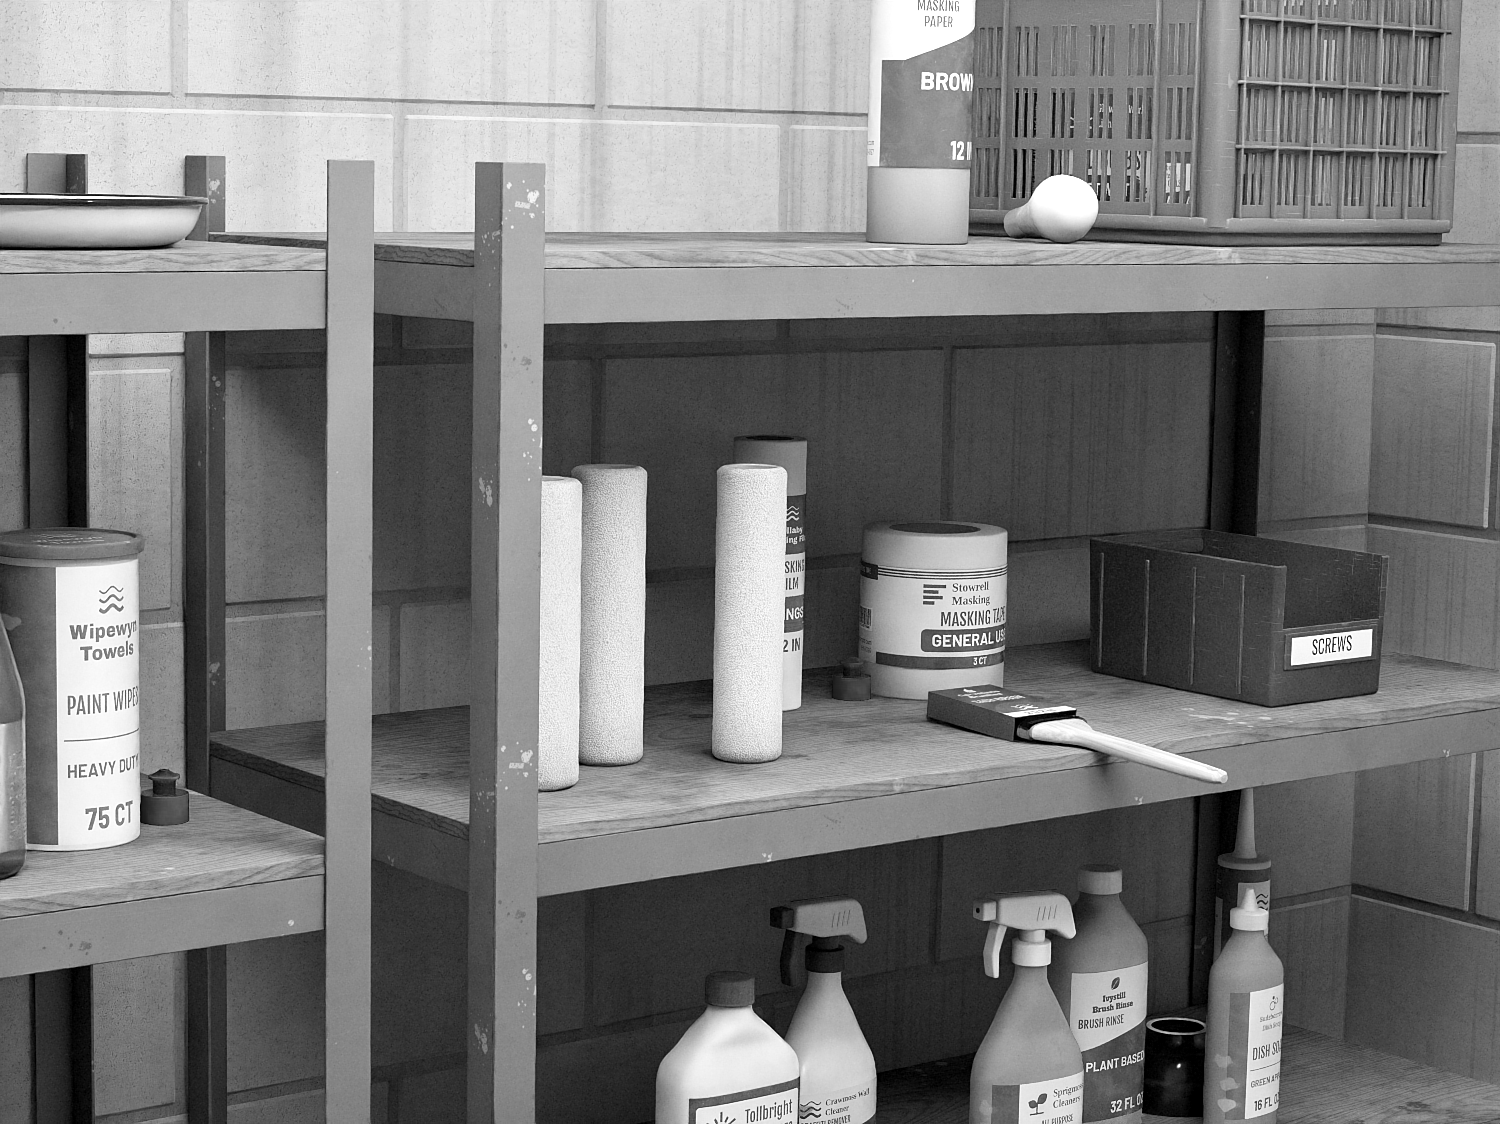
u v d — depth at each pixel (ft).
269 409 8.398
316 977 8.680
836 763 8.105
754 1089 8.121
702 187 9.196
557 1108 9.238
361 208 6.782
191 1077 8.431
